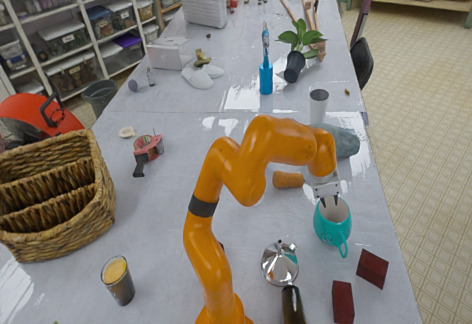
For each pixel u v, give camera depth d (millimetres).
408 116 2644
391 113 2699
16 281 1037
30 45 2869
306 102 1578
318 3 2341
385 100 2842
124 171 1357
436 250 1788
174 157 1386
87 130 1114
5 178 1101
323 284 904
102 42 3642
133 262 1028
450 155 2282
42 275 1039
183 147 1431
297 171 1236
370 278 884
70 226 1020
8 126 1941
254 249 1007
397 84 3000
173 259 1016
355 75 1703
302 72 1802
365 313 841
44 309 956
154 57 1999
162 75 1981
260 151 565
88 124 3125
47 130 1843
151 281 971
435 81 2956
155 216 1154
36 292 999
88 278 1009
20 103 1885
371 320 828
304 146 637
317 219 951
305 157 649
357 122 1414
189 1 2479
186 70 1932
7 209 1080
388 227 1016
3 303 989
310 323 835
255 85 1762
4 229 1035
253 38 2238
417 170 2214
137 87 1848
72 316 929
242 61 1998
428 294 1627
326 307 860
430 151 2331
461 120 2533
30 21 3091
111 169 1376
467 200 2002
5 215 1016
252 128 576
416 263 1745
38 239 999
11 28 2988
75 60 3211
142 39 3645
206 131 1500
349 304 806
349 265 937
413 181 2149
